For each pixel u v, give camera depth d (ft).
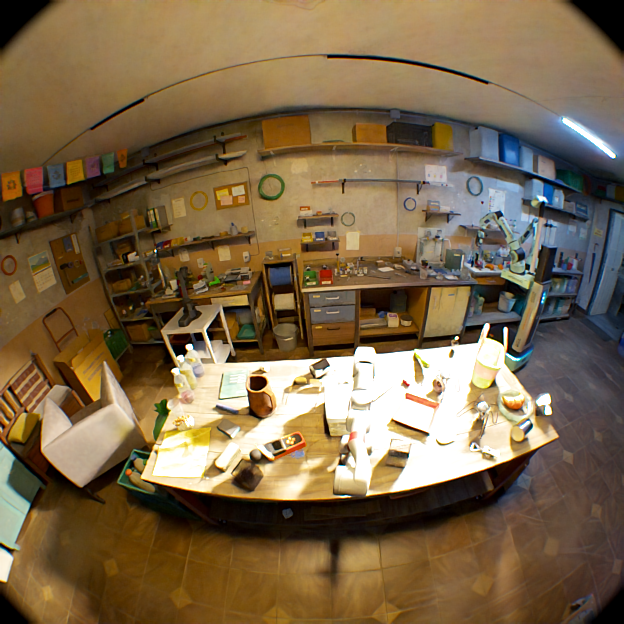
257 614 2.094
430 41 2.007
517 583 1.572
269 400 3.325
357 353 2.865
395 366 4.197
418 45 2.227
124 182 7.134
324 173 7.501
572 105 1.852
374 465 2.628
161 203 7.775
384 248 8.851
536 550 1.966
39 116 1.466
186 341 8.767
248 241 8.546
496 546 2.492
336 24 1.911
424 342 8.765
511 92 2.807
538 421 2.532
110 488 4.012
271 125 5.883
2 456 2.102
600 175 5.039
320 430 3.192
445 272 7.748
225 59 2.663
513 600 1.291
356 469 1.465
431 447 2.704
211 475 2.591
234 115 5.973
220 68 2.957
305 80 4.115
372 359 2.771
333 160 7.245
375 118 6.394
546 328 8.410
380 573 2.731
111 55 1.293
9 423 3.079
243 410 3.588
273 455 2.776
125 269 9.074
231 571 2.850
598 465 2.652
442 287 7.368
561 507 2.446
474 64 2.306
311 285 7.473
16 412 3.606
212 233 8.520
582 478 2.686
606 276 7.291
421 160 7.076
